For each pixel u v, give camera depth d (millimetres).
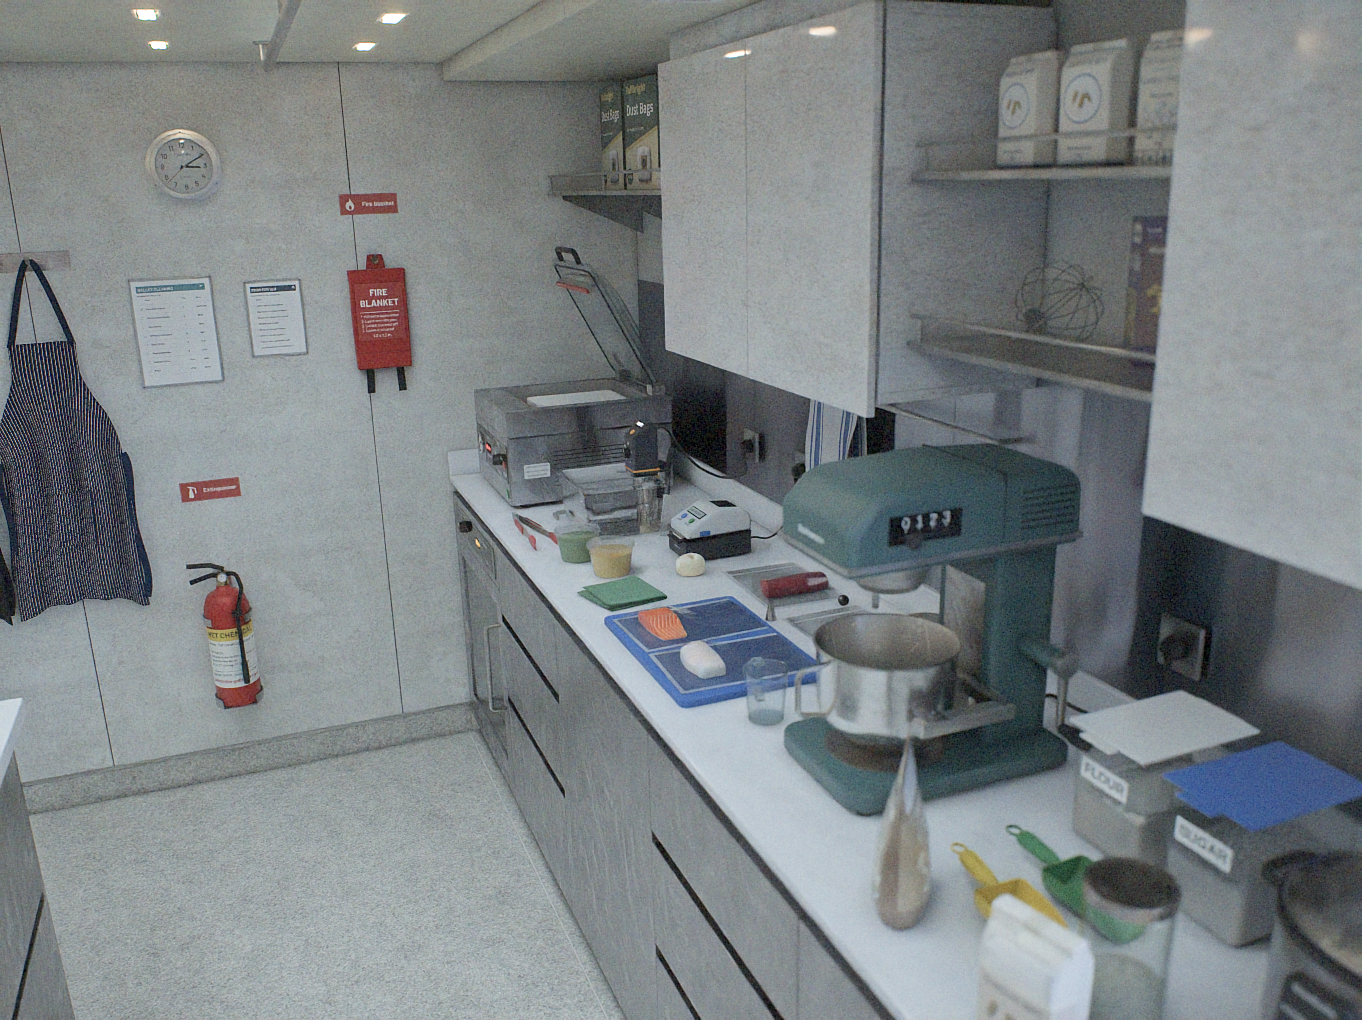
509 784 3359
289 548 3497
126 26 2390
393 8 2292
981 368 1860
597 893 2508
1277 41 1022
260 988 2631
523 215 3510
